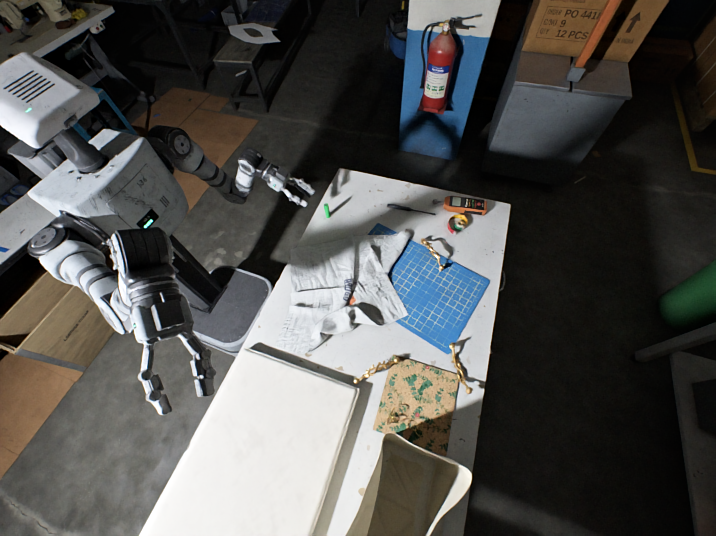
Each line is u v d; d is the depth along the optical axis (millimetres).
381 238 1118
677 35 3026
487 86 3043
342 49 3552
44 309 1696
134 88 3095
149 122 2997
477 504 1394
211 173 1145
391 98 3017
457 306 973
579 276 1946
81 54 3795
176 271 1356
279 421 804
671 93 2848
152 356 423
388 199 1219
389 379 870
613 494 1389
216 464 762
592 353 1704
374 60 3395
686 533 1311
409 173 2481
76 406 1691
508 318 1829
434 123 2322
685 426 1321
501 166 2226
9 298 2062
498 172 2275
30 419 1664
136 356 1818
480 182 2395
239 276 1759
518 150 2082
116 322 631
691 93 2700
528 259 2026
